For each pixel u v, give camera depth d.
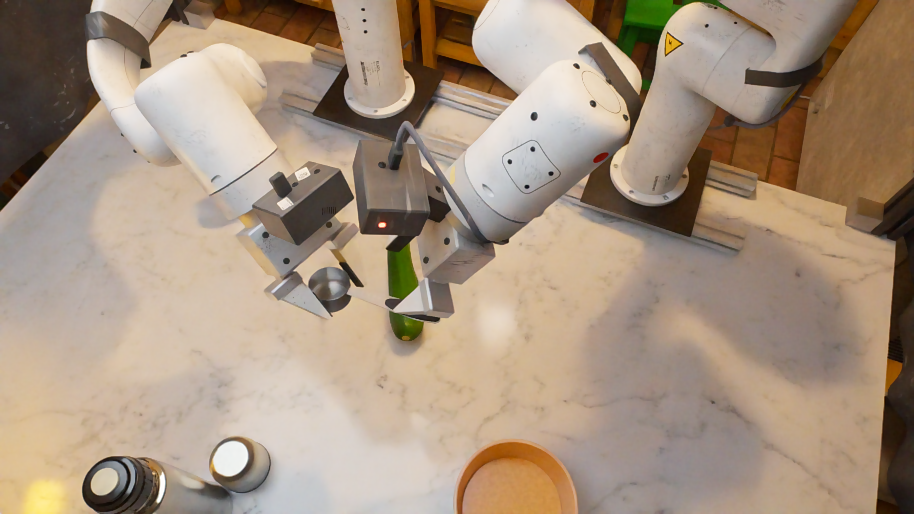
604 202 0.977
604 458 0.824
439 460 0.825
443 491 0.806
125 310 0.934
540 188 0.427
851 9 0.634
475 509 0.789
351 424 0.849
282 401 0.865
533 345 0.902
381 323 0.920
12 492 0.810
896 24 1.607
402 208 0.429
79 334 0.916
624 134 0.406
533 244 0.983
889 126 1.442
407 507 0.797
